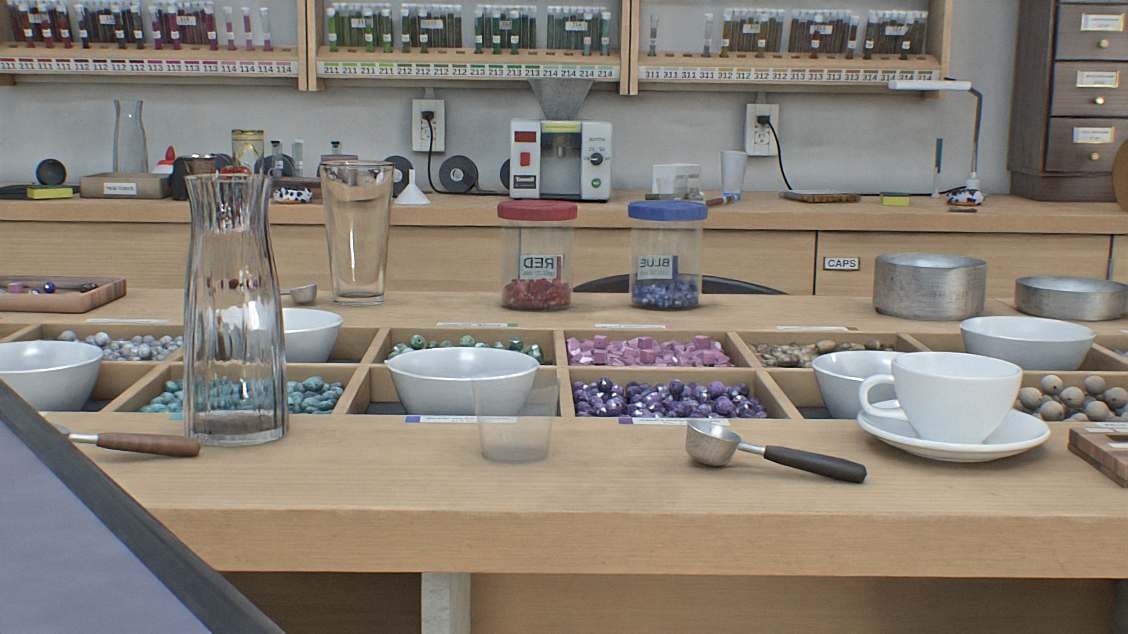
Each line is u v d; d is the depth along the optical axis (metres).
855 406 1.220
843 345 1.547
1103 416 1.206
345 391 1.246
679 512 0.915
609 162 2.993
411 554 0.918
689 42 3.302
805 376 1.359
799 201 3.121
